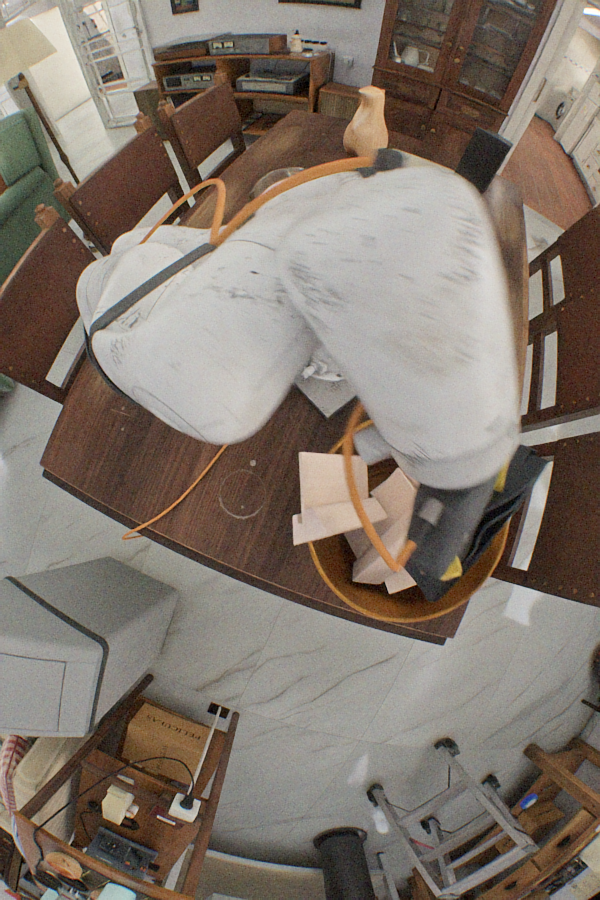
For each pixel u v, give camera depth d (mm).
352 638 1193
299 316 131
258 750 1076
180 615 1203
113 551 1246
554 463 607
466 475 141
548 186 1832
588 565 416
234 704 1127
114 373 143
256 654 1177
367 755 1068
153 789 567
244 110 1585
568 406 589
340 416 576
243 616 1208
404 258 69
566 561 473
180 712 1109
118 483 550
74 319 657
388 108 1190
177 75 1133
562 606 1196
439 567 188
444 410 108
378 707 1126
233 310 117
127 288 198
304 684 1152
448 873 394
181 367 114
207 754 933
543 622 1184
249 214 143
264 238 125
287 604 1220
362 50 966
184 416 126
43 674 474
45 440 1332
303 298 93
